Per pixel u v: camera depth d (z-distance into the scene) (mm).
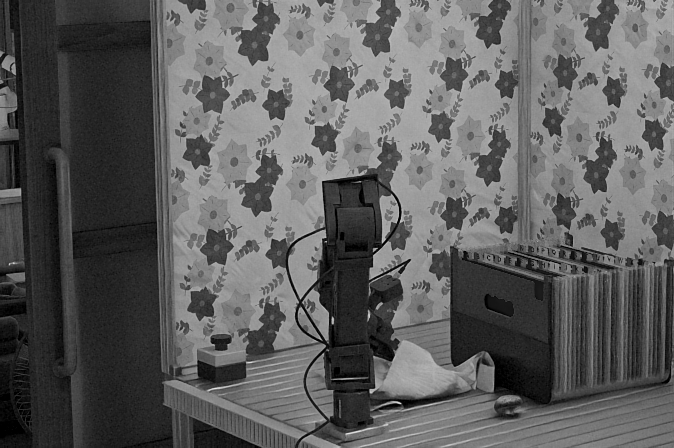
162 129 3244
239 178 3380
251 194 3401
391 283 3125
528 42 3735
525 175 3780
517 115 3770
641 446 2836
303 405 3101
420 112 3615
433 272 3693
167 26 3243
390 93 3564
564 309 3062
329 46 3461
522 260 3214
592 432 2916
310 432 2886
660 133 3458
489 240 3771
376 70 3535
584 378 3110
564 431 2924
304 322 3516
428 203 3660
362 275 2823
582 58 3615
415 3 3570
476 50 3679
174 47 3258
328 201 2802
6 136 9154
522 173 3779
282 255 3463
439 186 3671
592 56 3591
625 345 3135
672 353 3438
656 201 3488
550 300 3037
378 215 2782
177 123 3284
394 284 3119
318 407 2907
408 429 2948
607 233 3613
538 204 3778
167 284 3295
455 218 3708
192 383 3257
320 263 3026
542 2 3696
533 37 3731
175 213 3307
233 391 3198
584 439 2878
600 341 3105
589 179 3639
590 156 3629
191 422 3344
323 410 3068
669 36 3409
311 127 3462
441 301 3716
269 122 3403
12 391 4112
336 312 2864
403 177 3612
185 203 3317
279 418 3023
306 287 3507
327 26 3451
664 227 3478
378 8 3518
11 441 5909
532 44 3736
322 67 3458
